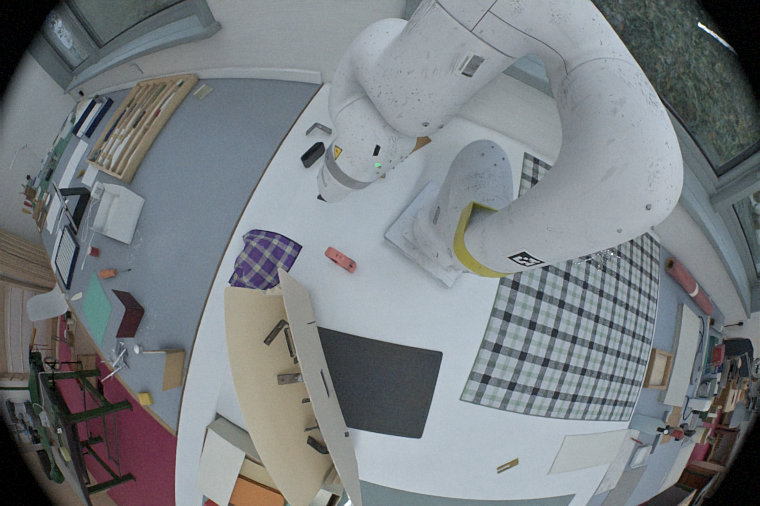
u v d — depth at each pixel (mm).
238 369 297
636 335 498
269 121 632
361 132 255
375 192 581
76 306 501
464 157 285
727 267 287
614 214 90
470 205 243
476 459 448
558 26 77
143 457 1049
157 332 503
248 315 350
